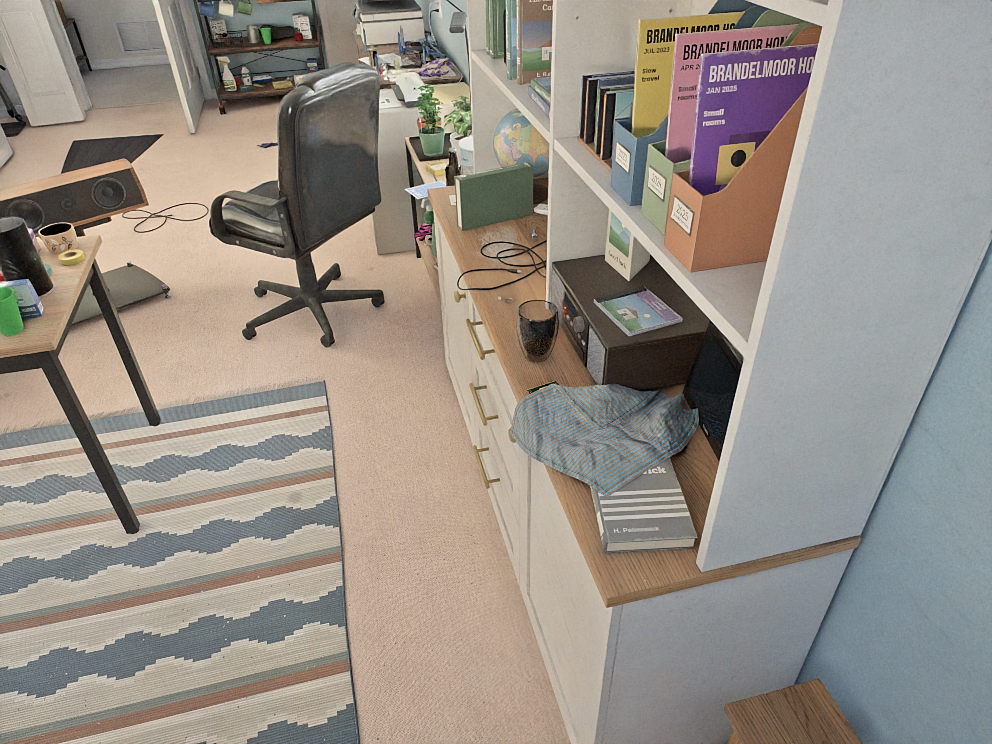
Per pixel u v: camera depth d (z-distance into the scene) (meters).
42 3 5.048
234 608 1.986
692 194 0.966
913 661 1.112
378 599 2.007
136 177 3.108
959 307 0.890
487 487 1.931
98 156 4.893
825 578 1.212
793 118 0.905
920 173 0.750
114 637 1.921
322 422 2.614
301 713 1.743
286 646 1.889
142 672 1.838
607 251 1.613
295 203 2.541
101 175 3.012
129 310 3.279
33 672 1.844
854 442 1.003
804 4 0.671
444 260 2.371
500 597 2.004
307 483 2.367
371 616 1.963
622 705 1.302
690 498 1.226
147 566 2.108
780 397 0.906
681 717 1.396
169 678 1.823
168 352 3.002
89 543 2.181
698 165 0.987
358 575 2.074
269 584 2.048
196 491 2.348
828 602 1.266
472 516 2.245
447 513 2.257
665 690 1.310
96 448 1.987
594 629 1.227
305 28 5.560
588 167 1.337
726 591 1.156
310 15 5.782
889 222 0.780
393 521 2.235
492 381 1.810
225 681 1.813
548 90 1.592
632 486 1.214
